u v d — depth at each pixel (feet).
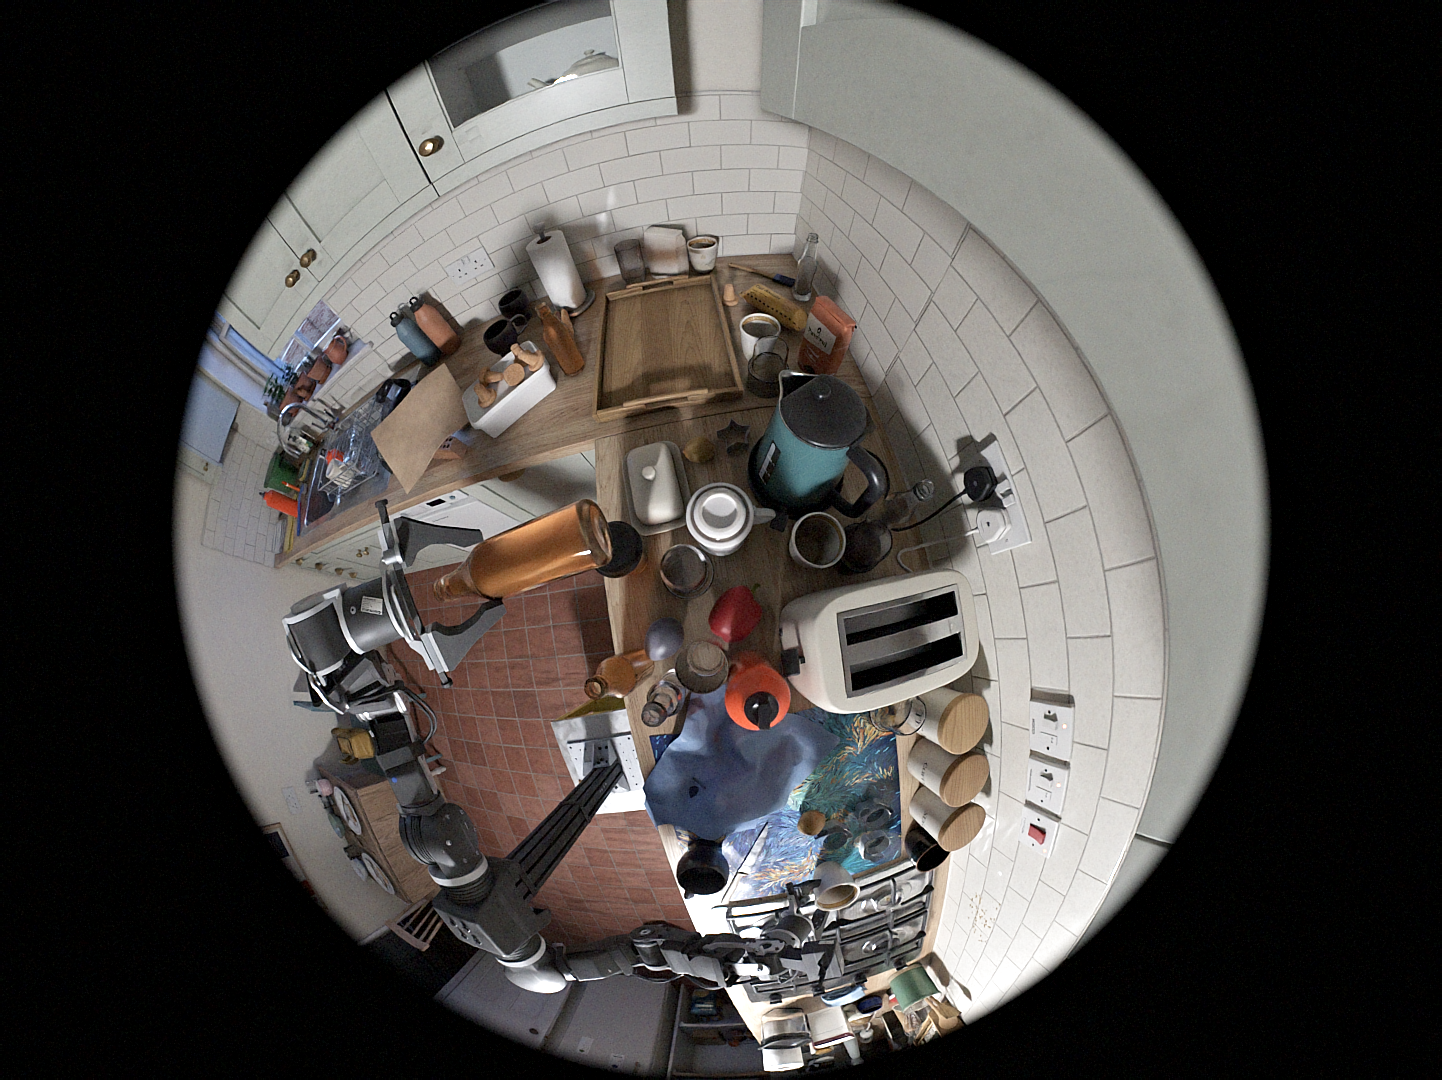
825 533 1.761
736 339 2.292
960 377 1.247
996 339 0.935
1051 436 0.808
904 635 1.151
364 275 1.195
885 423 2.078
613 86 0.502
